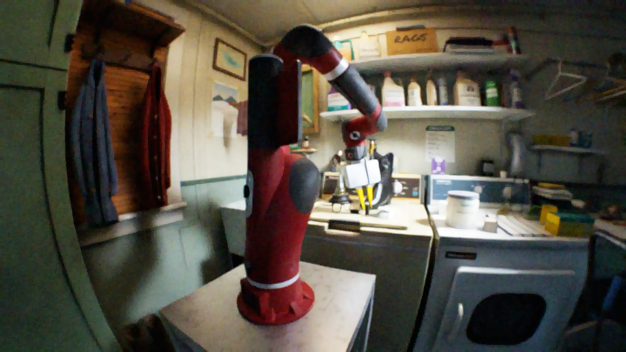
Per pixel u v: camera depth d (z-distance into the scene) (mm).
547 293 456
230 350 323
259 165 417
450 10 1017
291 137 369
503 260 561
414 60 1057
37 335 237
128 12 550
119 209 801
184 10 926
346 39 1380
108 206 583
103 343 399
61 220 347
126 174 832
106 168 601
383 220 799
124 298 779
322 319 429
